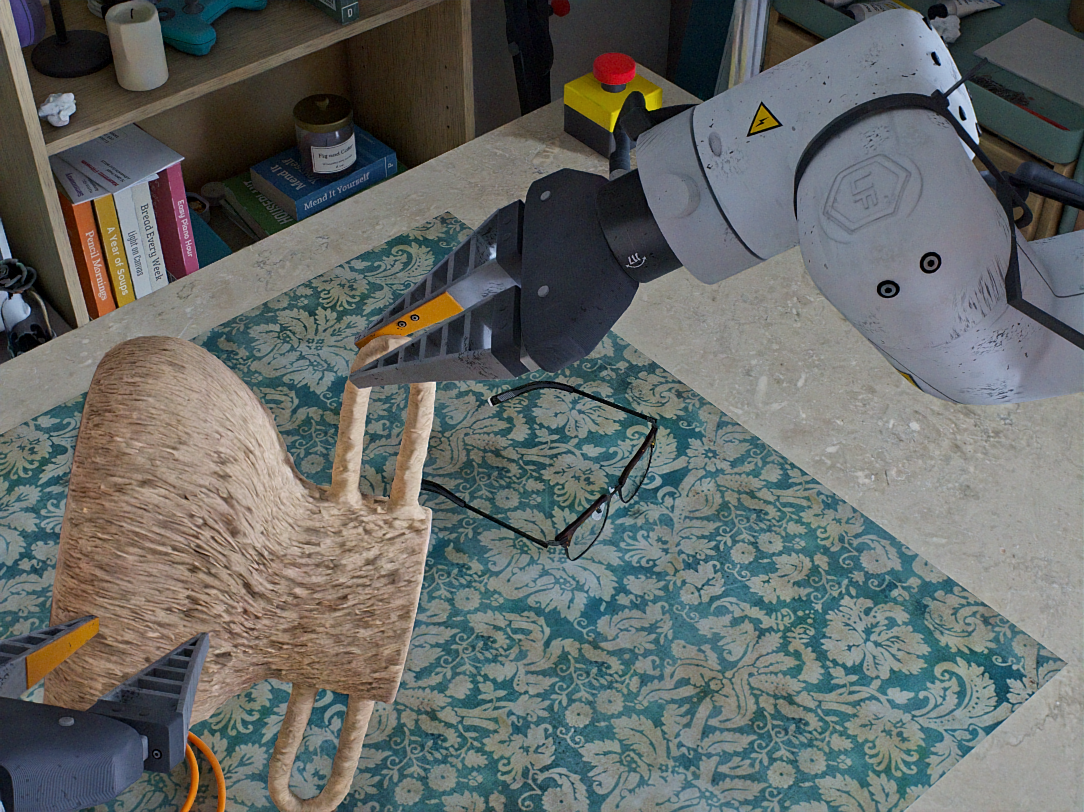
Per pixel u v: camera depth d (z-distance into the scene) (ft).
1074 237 2.160
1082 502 3.825
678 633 3.521
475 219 4.654
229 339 4.248
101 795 1.931
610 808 3.190
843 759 3.278
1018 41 6.238
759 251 2.205
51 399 4.075
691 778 3.243
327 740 3.307
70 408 4.046
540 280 2.304
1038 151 5.678
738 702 3.384
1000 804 3.203
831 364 4.191
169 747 2.011
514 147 4.931
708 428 4.004
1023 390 2.121
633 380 4.135
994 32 6.314
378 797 3.206
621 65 4.804
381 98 7.490
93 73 5.986
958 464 3.919
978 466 3.914
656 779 3.241
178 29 6.009
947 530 3.756
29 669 2.221
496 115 8.615
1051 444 3.972
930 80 2.019
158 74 5.883
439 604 3.578
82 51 6.032
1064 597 3.605
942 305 1.913
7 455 3.920
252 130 7.444
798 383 4.135
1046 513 3.798
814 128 2.044
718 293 4.407
